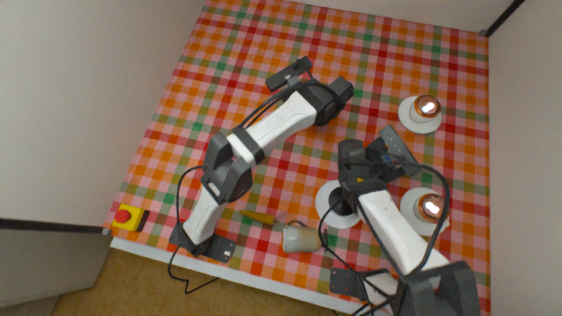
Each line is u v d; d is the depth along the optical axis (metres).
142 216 0.763
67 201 0.649
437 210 0.696
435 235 0.340
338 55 0.976
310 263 0.741
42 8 0.499
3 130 0.482
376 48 0.984
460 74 0.939
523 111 0.739
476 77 0.933
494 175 0.794
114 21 0.665
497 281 0.694
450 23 0.992
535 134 0.681
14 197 0.526
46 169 0.578
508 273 0.666
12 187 0.519
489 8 0.905
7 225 0.512
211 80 0.951
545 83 0.687
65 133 0.603
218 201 0.490
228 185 0.452
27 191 0.549
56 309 1.528
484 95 0.908
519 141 0.728
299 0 1.057
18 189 0.530
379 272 0.609
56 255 1.265
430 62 0.958
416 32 1.005
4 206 0.512
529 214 0.645
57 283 1.309
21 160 0.524
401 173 0.607
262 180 0.824
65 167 0.623
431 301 0.324
